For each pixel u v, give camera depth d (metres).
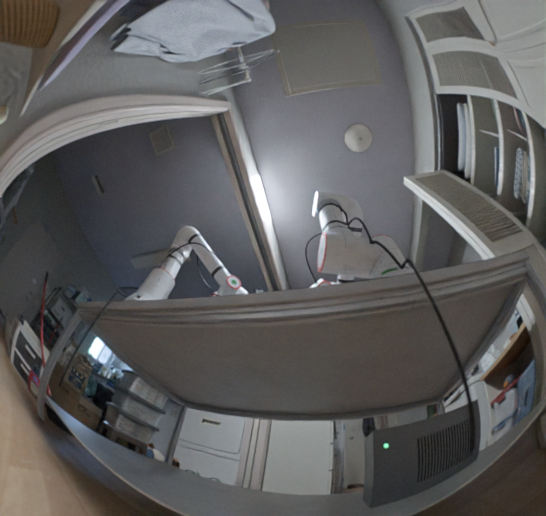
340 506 0.308
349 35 1.131
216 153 2.145
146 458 0.624
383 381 0.689
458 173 1.605
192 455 1.190
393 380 0.684
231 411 1.104
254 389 0.819
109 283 3.538
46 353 0.727
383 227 2.163
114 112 0.429
